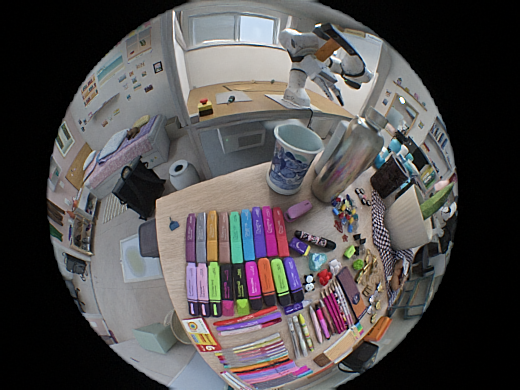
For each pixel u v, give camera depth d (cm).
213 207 29.2
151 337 23.7
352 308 15.5
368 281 18.7
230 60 80.5
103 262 61.6
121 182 59.5
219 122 50.9
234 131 101.0
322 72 14.3
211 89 84.1
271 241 24.5
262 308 18.5
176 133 159.9
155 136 112.3
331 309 17.1
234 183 32.9
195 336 12.8
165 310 59.1
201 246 23.3
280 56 85.0
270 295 18.9
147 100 107.8
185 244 24.4
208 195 30.8
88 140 62.4
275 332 15.3
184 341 36.0
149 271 74.3
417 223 11.4
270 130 137.9
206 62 73.7
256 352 12.2
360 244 24.4
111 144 80.5
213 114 49.2
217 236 25.4
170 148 155.1
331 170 23.4
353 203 31.2
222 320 16.6
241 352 12.1
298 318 16.9
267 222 26.6
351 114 78.5
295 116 61.6
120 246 76.8
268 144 122.5
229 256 22.8
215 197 30.6
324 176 26.2
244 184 32.8
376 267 20.3
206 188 31.8
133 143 94.9
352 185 34.9
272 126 143.7
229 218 28.0
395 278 14.7
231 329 15.1
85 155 64.4
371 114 10.7
